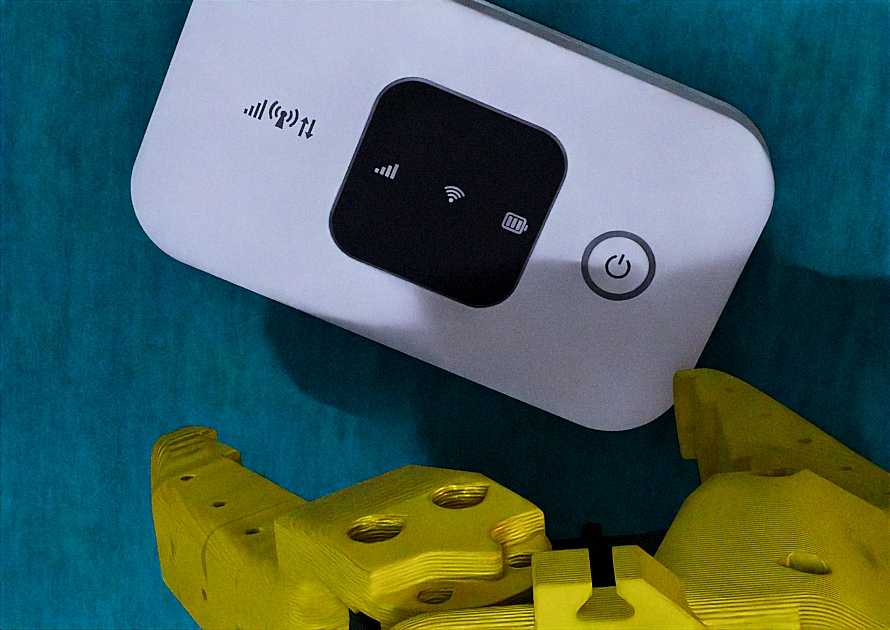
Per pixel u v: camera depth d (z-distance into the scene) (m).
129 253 0.361
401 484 0.211
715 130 0.331
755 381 0.359
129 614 0.389
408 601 0.192
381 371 0.365
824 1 0.333
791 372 0.358
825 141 0.342
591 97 0.330
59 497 0.381
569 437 0.367
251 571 0.224
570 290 0.343
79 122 0.353
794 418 0.251
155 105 0.339
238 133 0.338
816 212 0.347
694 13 0.336
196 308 0.364
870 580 0.190
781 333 0.356
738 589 0.183
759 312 0.354
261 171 0.340
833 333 0.355
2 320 0.368
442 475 0.211
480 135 0.334
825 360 0.357
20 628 0.392
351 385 0.367
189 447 0.260
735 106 0.341
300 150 0.338
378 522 0.202
